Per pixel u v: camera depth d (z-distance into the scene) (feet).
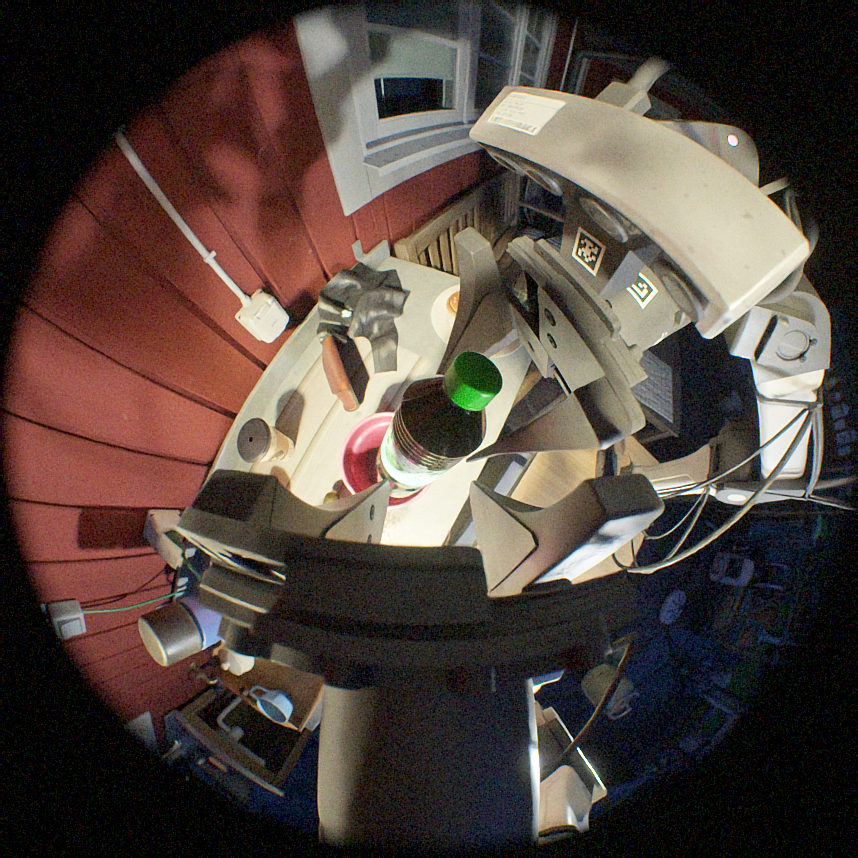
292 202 0.898
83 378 0.284
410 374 1.608
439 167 1.668
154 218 0.300
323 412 1.542
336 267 1.568
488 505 0.348
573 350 0.249
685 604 2.708
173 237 0.441
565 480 1.655
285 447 1.338
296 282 1.318
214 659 0.864
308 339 1.652
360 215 1.403
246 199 0.637
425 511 1.382
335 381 1.344
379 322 1.661
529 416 4.478
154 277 0.474
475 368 0.384
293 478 1.425
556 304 0.221
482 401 0.386
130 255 0.298
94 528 0.363
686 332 5.314
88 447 0.356
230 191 0.532
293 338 1.499
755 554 2.356
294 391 1.587
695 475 0.646
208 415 1.133
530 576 0.198
